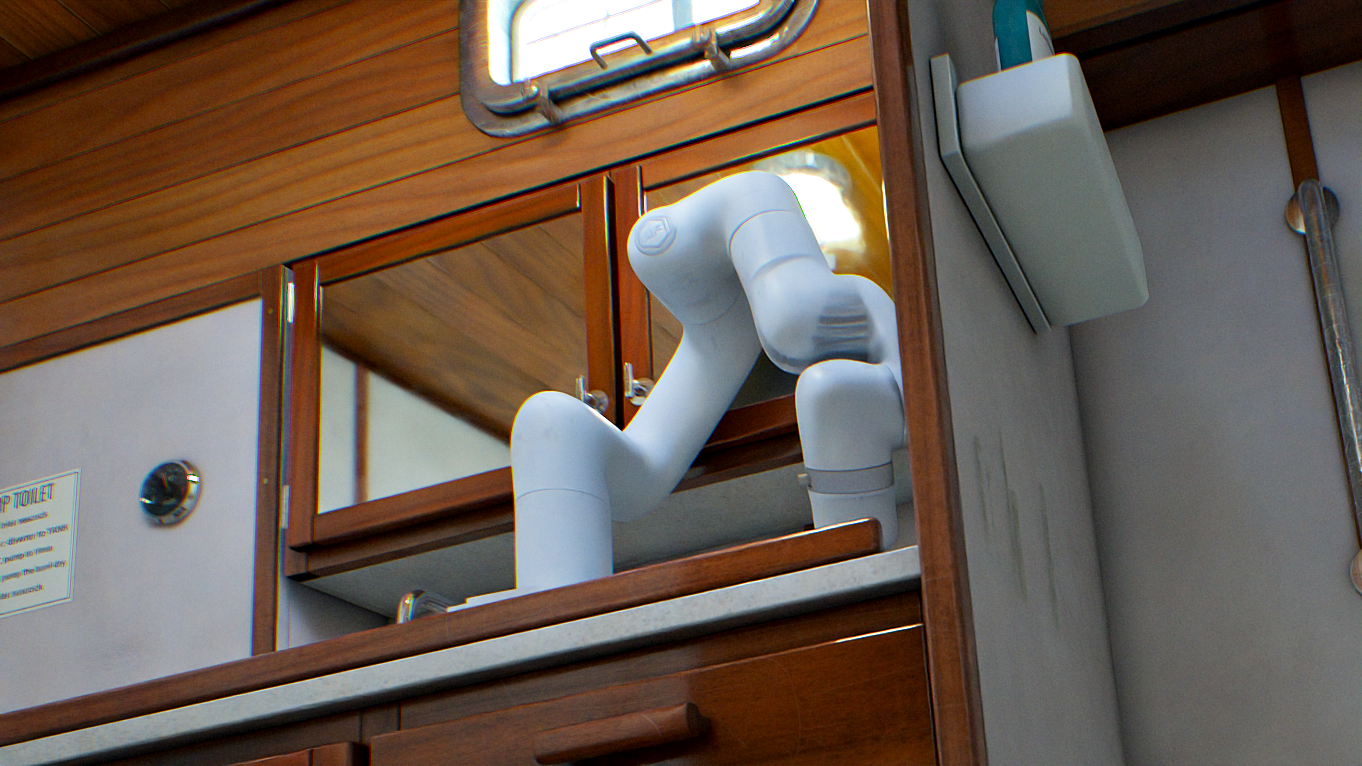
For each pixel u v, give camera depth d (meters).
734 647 0.909
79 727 1.016
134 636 1.442
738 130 1.383
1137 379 1.387
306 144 1.526
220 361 1.494
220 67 1.589
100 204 1.592
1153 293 1.403
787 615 0.902
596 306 1.351
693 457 1.236
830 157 1.323
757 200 1.094
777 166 1.337
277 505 1.425
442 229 1.425
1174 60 1.363
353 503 1.384
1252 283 1.377
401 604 1.305
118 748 1.001
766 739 0.865
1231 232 1.395
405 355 1.408
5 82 1.653
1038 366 1.205
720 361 1.221
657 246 1.102
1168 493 1.352
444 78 1.494
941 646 0.814
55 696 1.453
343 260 1.451
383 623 1.552
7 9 1.579
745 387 1.292
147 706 1.001
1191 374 1.373
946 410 0.862
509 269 1.396
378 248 1.442
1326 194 1.367
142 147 1.594
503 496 1.335
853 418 1.046
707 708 0.881
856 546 0.878
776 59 1.382
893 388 1.062
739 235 1.094
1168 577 1.334
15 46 1.631
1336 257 1.359
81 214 1.596
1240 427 1.347
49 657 1.467
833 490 1.068
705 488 1.328
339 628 1.482
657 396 1.231
